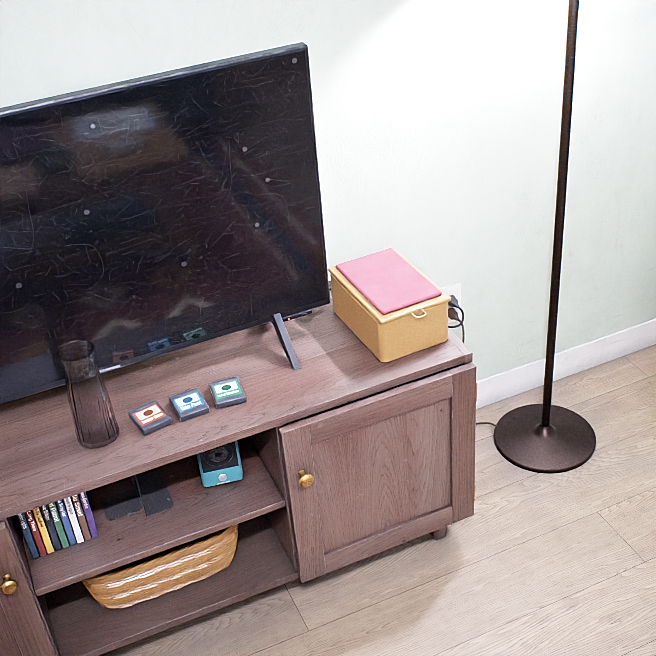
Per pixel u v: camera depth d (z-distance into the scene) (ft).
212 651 6.791
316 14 6.249
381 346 6.335
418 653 6.647
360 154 6.926
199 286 6.178
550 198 7.885
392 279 6.531
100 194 5.586
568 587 7.016
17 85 5.700
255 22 6.108
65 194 5.498
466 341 8.316
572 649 6.572
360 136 6.850
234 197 5.957
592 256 8.427
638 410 8.584
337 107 6.657
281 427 6.060
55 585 6.011
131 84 5.338
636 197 8.286
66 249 5.671
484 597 7.003
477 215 7.658
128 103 5.381
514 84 7.168
